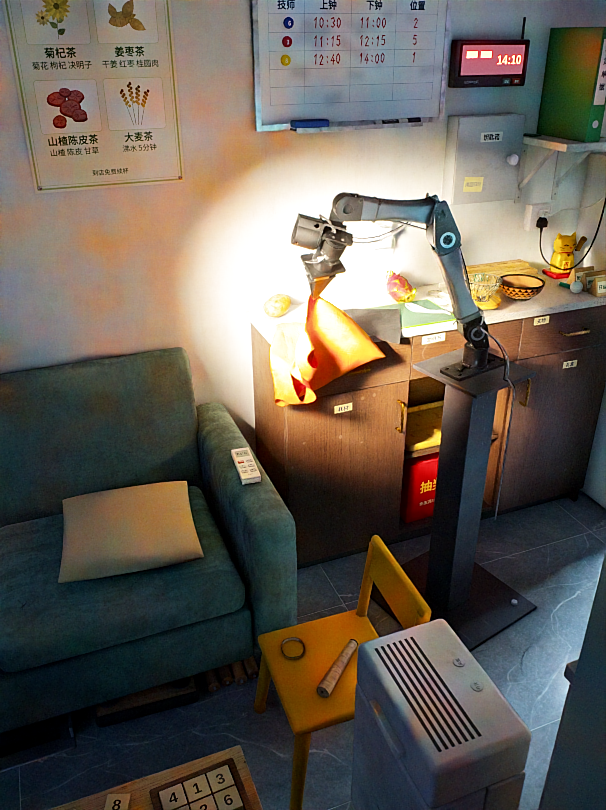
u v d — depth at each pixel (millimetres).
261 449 2349
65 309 1980
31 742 1786
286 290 2207
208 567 1776
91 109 1781
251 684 1950
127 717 1829
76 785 1686
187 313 2119
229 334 2201
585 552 2437
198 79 1847
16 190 1803
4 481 1961
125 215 1929
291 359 1872
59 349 2023
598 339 2347
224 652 1824
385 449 2212
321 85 1959
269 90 1914
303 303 2233
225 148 1950
